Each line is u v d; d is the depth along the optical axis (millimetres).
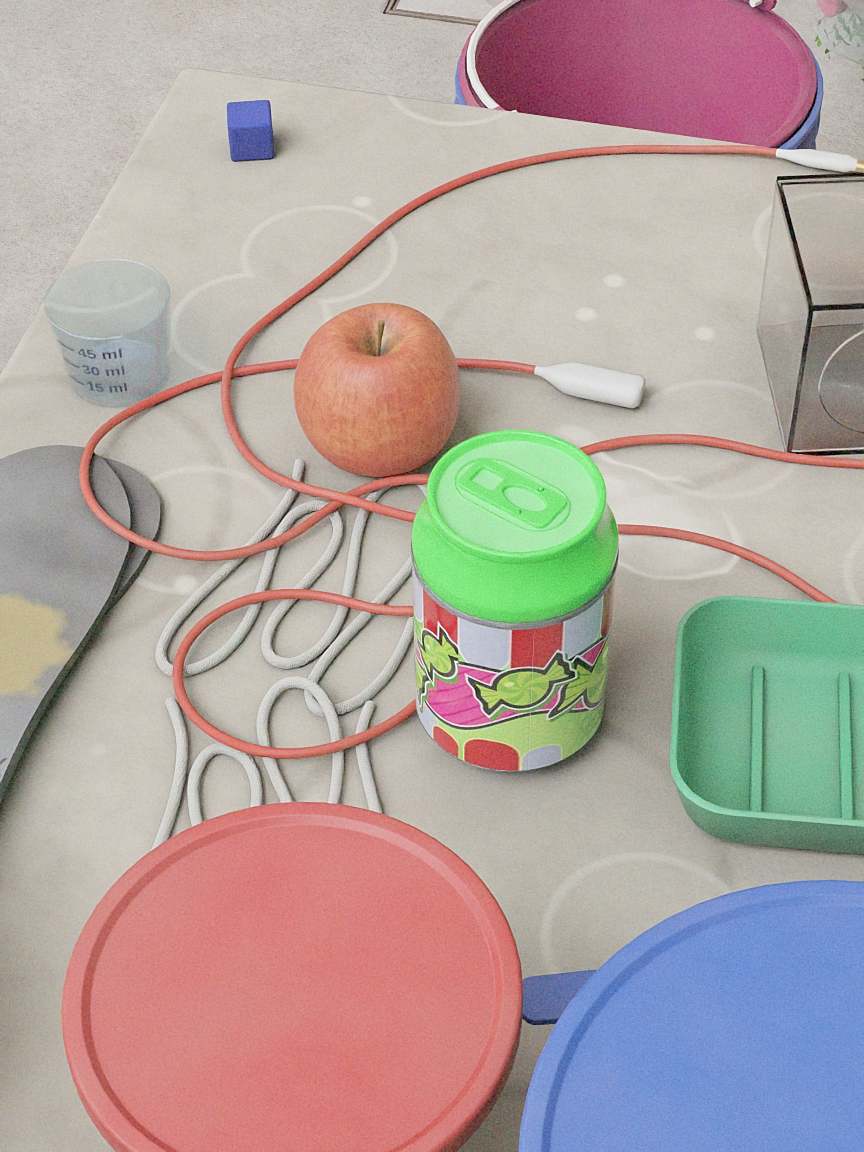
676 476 809
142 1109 498
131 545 782
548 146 955
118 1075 504
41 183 2264
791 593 767
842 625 729
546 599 640
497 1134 622
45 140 2318
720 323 870
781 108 1785
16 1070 638
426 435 783
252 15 2482
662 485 805
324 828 552
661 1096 476
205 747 722
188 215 924
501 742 689
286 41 2444
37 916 676
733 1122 471
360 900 537
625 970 497
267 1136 492
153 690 740
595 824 698
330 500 803
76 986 519
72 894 682
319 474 812
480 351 860
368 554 783
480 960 524
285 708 733
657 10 1845
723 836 682
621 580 772
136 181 942
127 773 715
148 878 542
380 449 780
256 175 943
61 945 668
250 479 811
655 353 857
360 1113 496
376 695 737
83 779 713
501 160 948
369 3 2496
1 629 747
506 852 690
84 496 789
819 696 730
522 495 651
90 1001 518
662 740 721
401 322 788
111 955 527
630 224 915
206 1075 504
